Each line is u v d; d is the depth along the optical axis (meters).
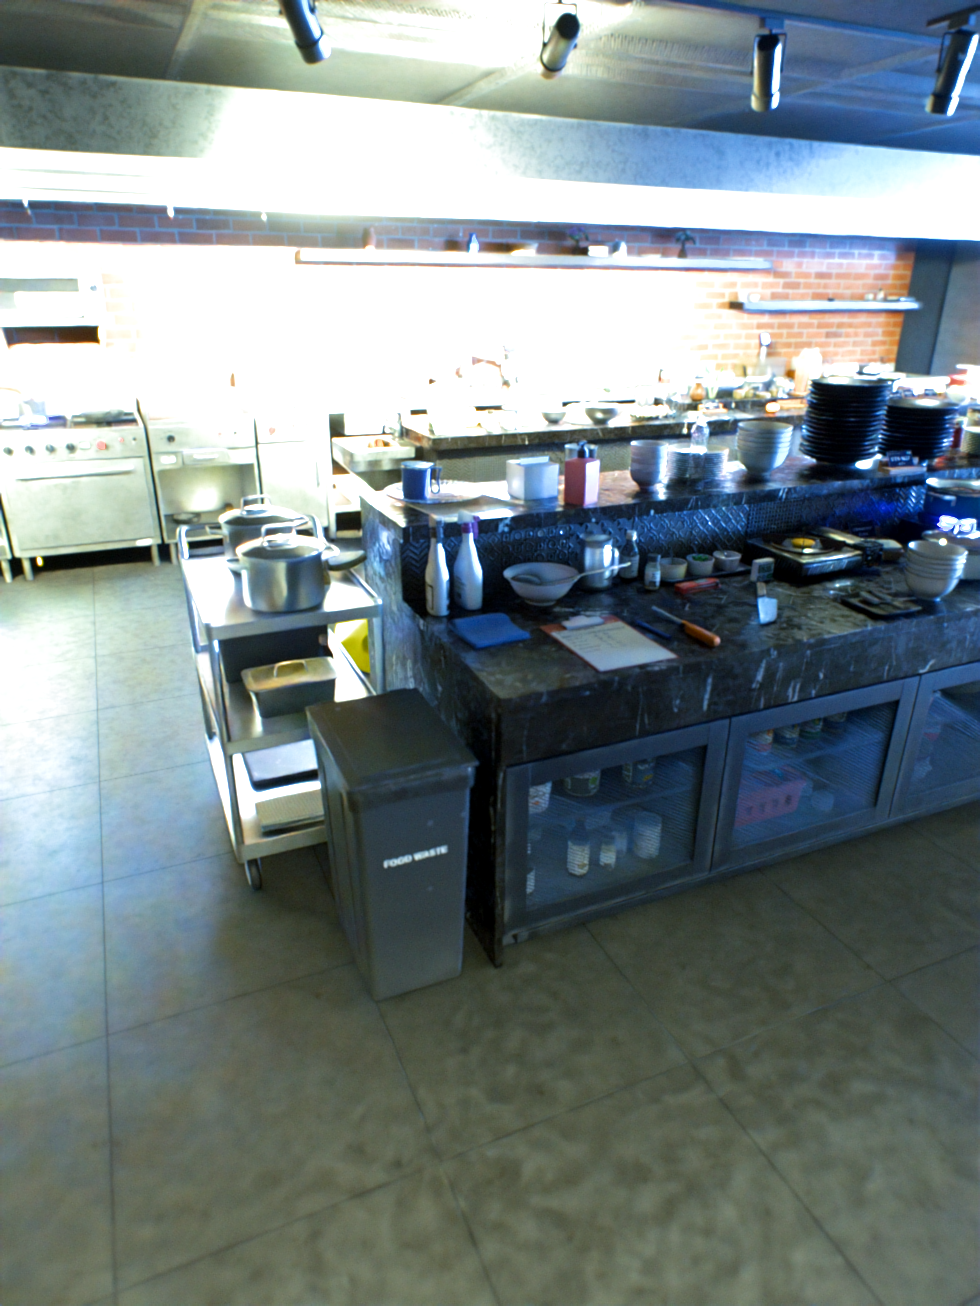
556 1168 1.669
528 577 2.433
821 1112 1.786
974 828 2.737
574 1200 1.610
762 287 7.099
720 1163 1.680
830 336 7.569
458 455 4.095
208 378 5.643
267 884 2.458
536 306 6.369
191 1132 1.735
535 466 2.564
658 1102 1.806
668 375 6.452
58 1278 1.478
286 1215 1.581
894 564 2.746
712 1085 1.845
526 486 2.575
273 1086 1.836
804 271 7.208
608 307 6.606
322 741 1.954
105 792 2.901
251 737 2.226
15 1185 1.631
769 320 7.251
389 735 1.967
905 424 3.099
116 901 2.386
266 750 2.831
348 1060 1.899
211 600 2.302
